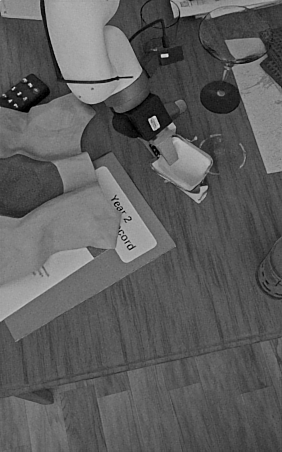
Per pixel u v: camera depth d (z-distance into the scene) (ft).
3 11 3.466
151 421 4.802
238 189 2.991
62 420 4.800
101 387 4.914
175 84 3.270
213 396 4.890
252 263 2.820
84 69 2.351
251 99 3.219
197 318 2.703
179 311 2.716
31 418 4.804
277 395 4.897
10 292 2.719
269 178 3.020
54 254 2.801
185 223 2.907
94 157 3.065
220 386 4.925
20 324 2.668
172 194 2.976
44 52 3.359
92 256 2.798
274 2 3.500
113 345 2.647
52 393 4.890
